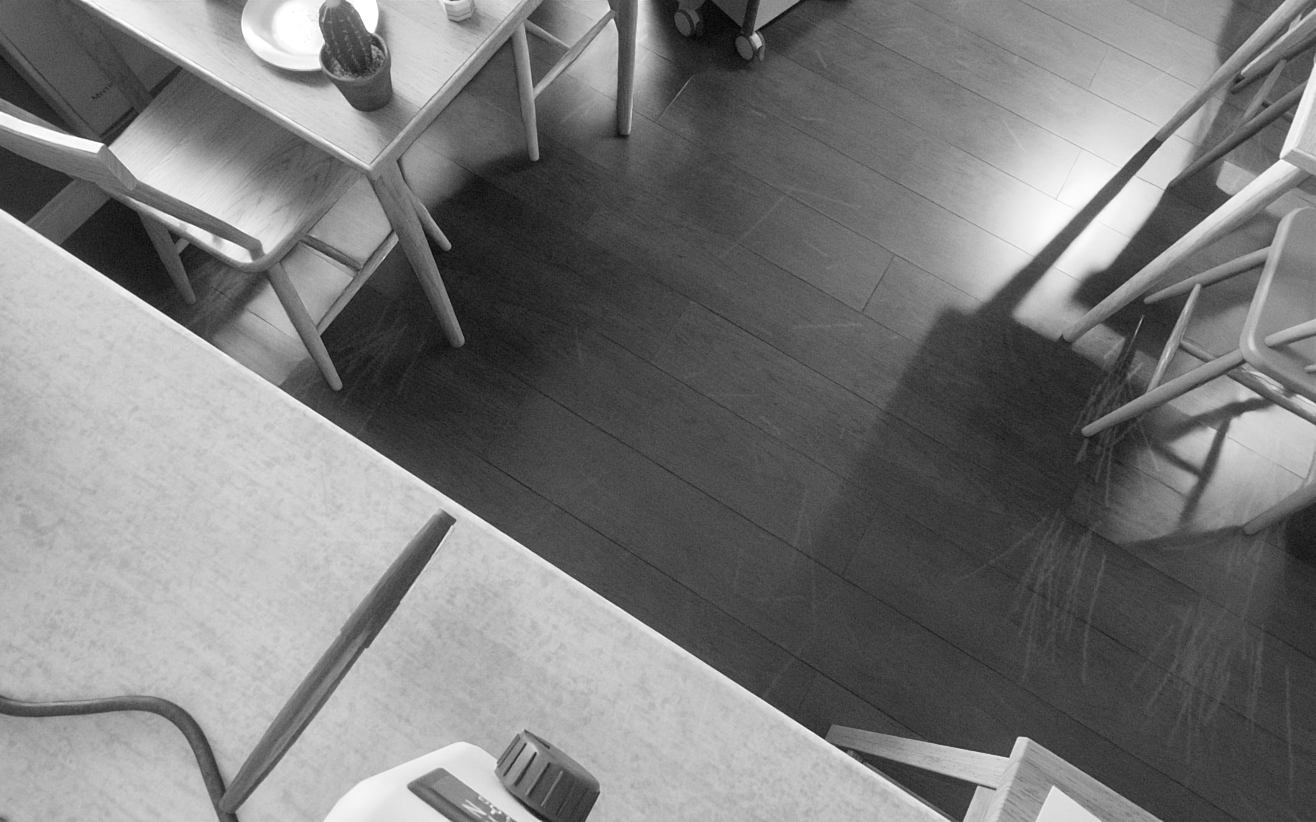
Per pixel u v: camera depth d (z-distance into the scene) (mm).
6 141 977
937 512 1731
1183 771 1580
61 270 398
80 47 1523
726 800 335
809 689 1585
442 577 359
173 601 348
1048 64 2201
